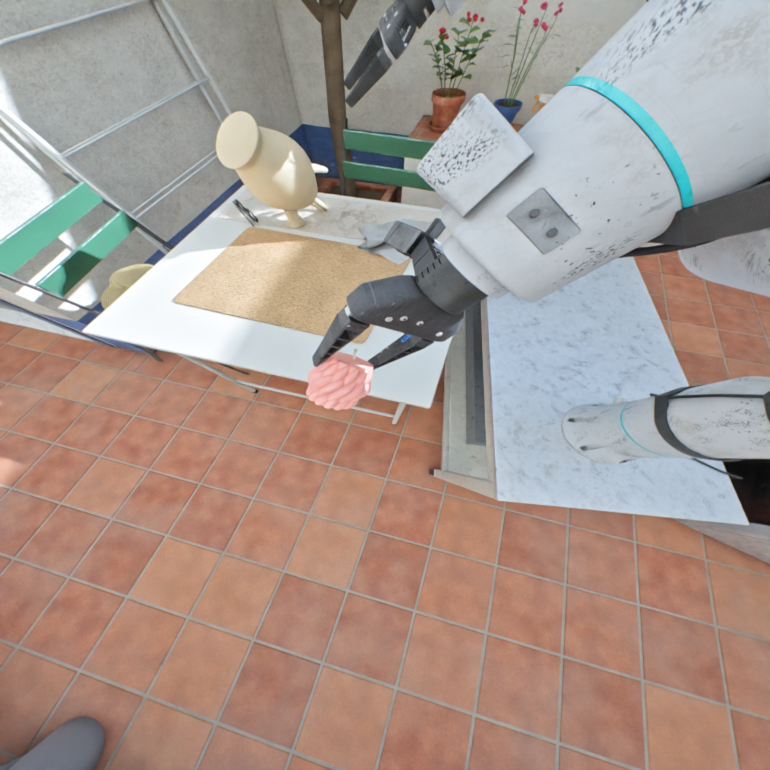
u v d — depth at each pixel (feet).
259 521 3.341
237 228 2.450
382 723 2.551
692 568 3.105
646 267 5.425
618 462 1.620
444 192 0.405
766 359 4.410
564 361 2.003
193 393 4.157
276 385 4.217
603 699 2.620
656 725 2.540
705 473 1.632
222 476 3.589
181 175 3.740
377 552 3.186
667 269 5.396
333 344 0.768
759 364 4.375
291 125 5.678
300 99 5.537
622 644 2.804
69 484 3.549
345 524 3.330
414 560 3.149
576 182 0.346
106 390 4.186
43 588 3.037
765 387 0.934
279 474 3.599
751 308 4.917
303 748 2.480
